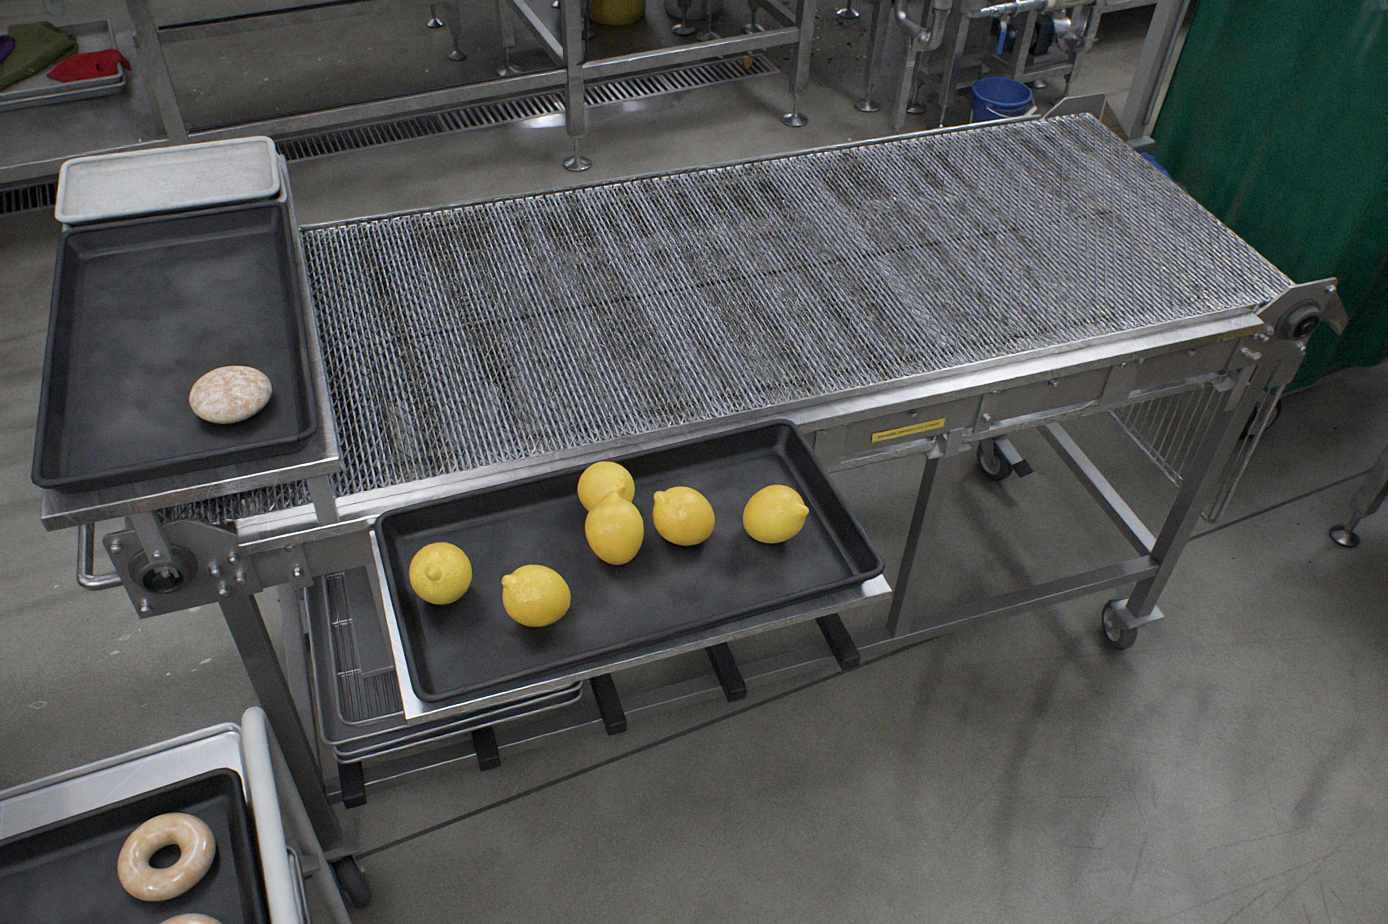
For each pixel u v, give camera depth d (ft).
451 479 4.433
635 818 6.555
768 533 4.196
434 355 4.965
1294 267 7.893
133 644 7.309
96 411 4.133
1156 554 6.823
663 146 12.032
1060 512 8.395
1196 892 6.340
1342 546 8.238
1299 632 7.665
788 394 4.851
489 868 6.315
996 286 5.919
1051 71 12.524
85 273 4.726
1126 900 6.295
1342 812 6.719
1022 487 8.568
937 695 7.218
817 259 5.578
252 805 3.871
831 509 4.399
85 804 3.904
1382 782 6.870
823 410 4.815
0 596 7.550
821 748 6.919
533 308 5.221
